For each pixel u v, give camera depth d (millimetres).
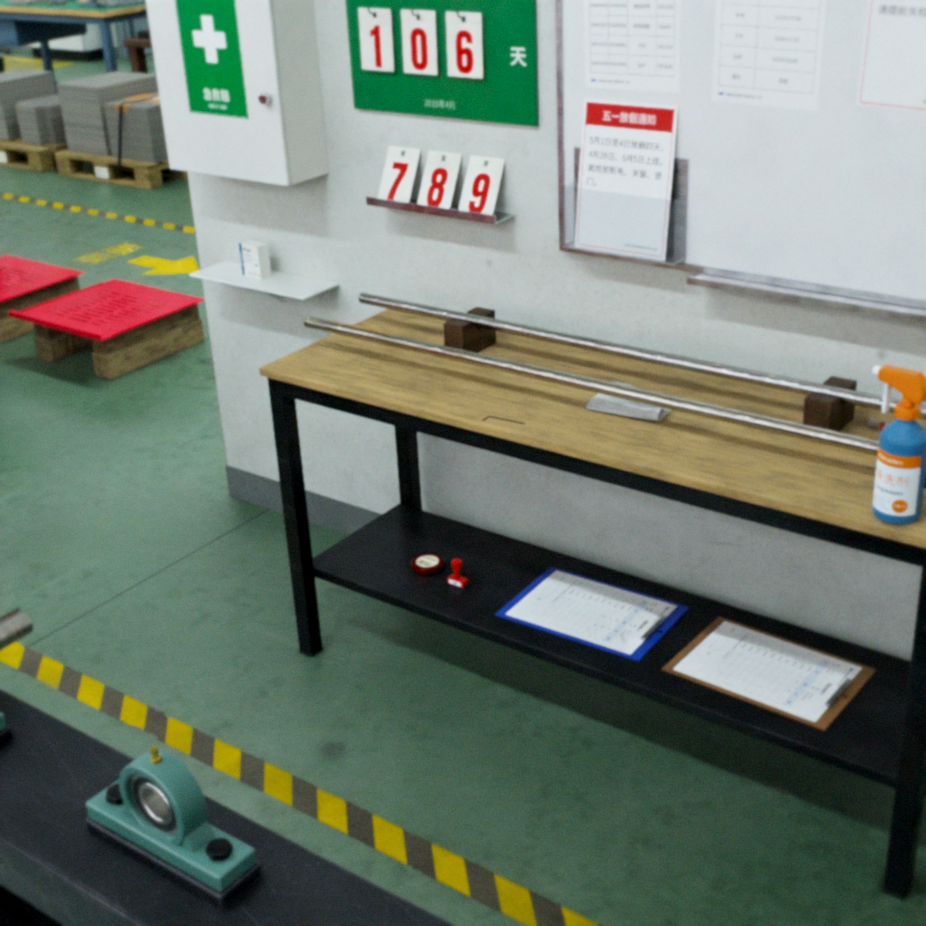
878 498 2060
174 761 906
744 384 2590
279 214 3311
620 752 2721
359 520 3562
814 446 2323
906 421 2001
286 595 3346
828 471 2233
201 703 2945
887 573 2661
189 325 4995
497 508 3244
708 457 2304
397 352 2838
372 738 2802
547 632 2738
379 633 3167
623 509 3007
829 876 2378
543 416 2496
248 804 2629
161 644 3169
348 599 3315
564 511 3116
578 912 2328
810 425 2344
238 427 3730
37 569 3527
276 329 3479
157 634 3210
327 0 2963
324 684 2988
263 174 3087
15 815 987
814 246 2473
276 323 3470
